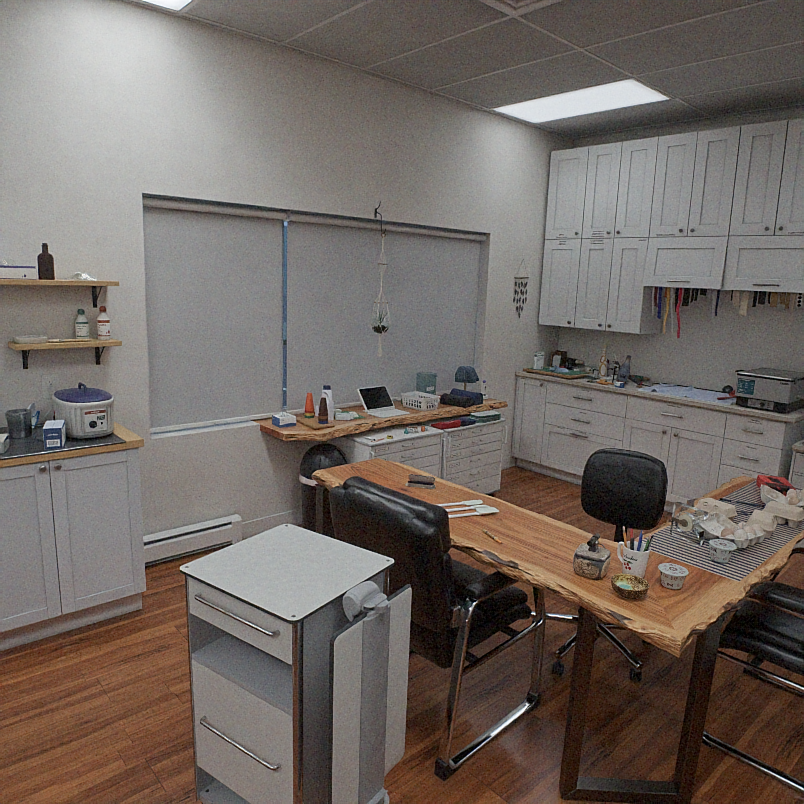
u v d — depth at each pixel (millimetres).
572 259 5379
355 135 4085
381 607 1580
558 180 5409
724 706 2532
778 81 3800
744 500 2789
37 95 2861
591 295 5287
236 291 3805
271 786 1657
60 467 2662
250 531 4046
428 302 4902
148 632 2925
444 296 5009
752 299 4684
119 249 3231
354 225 4256
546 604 3335
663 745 2303
